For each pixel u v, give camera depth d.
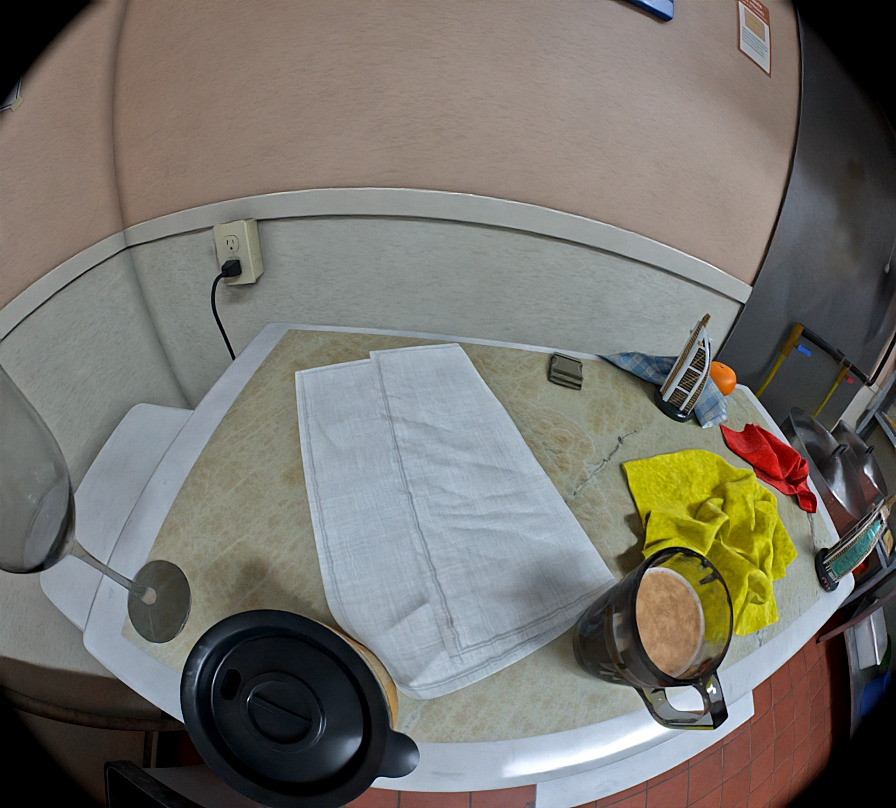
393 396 0.331
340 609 0.166
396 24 0.216
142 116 0.225
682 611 0.118
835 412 0.618
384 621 0.169
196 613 0.143
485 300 0.519
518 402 0.347
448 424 0.308
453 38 0.234
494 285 0.499
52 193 0.148
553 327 0.546
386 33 0.226
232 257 0.416
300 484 0.240
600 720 0.116
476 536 0.222
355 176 0.382
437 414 0.317
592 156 0.339
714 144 0.267
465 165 0.371
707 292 0.455
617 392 0.383
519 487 0.259
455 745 0.111
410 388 0.343
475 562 0.206
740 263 0.397
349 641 0.089
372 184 0.391
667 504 0.246
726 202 0.330
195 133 0.289
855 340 0.394
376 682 0.073
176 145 0.293
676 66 0.195
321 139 0.338
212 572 0.169
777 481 0.271
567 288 0.492
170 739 0.292
